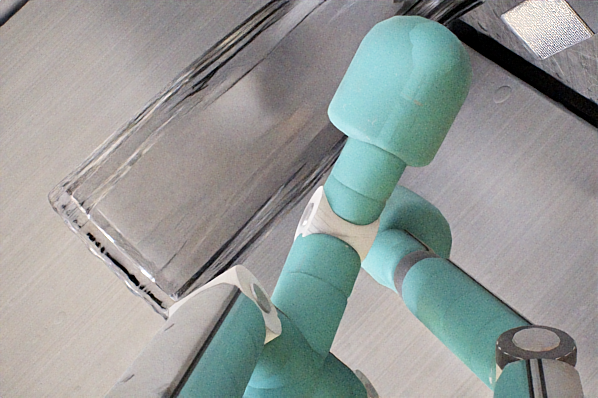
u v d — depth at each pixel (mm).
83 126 542
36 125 555
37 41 590
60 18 593
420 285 203
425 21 183
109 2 584
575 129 440
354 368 420
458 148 455
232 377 128
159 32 557
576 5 363
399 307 427
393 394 409
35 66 579
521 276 415
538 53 404
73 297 487
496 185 440
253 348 144
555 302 404
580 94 467
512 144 447
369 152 182
